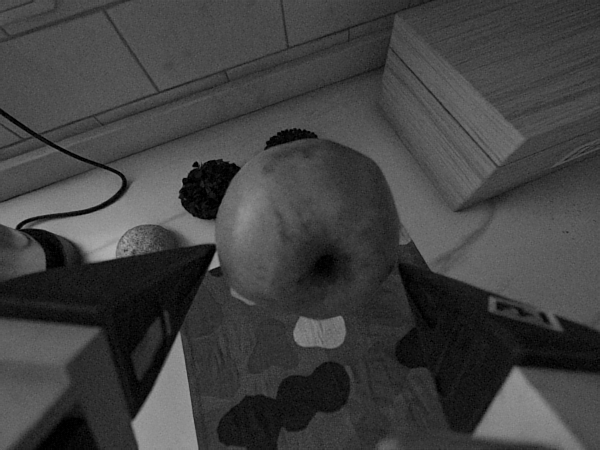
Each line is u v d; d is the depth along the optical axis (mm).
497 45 244
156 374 66
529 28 249
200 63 348
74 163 381
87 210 363
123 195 375
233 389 259
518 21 255
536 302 264
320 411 244
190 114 381
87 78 316
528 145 210
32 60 283
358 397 246
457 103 247
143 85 346
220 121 410
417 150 336
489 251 290
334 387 250
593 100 207
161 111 366
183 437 247
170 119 377
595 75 217
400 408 239
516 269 279
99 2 263
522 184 315
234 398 255
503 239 294
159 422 254
